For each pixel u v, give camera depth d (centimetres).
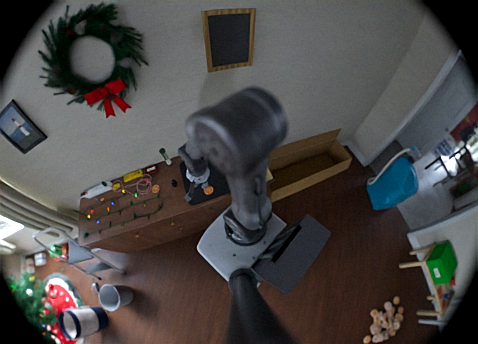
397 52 89.4
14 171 49.2
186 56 60.7
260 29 60.1
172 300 127.4
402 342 81.2
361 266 140.0
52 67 31.2
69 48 31.0
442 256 81.2
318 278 138.1
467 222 69.0
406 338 82.4
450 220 90.2
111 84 49.5
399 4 46.8
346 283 132.6
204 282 138.2
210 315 122.1
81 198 94.9
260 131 15.1
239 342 6.4
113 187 100.1
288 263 32.0
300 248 33.5
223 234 51.0
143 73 58.7
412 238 143.2
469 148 221.1
